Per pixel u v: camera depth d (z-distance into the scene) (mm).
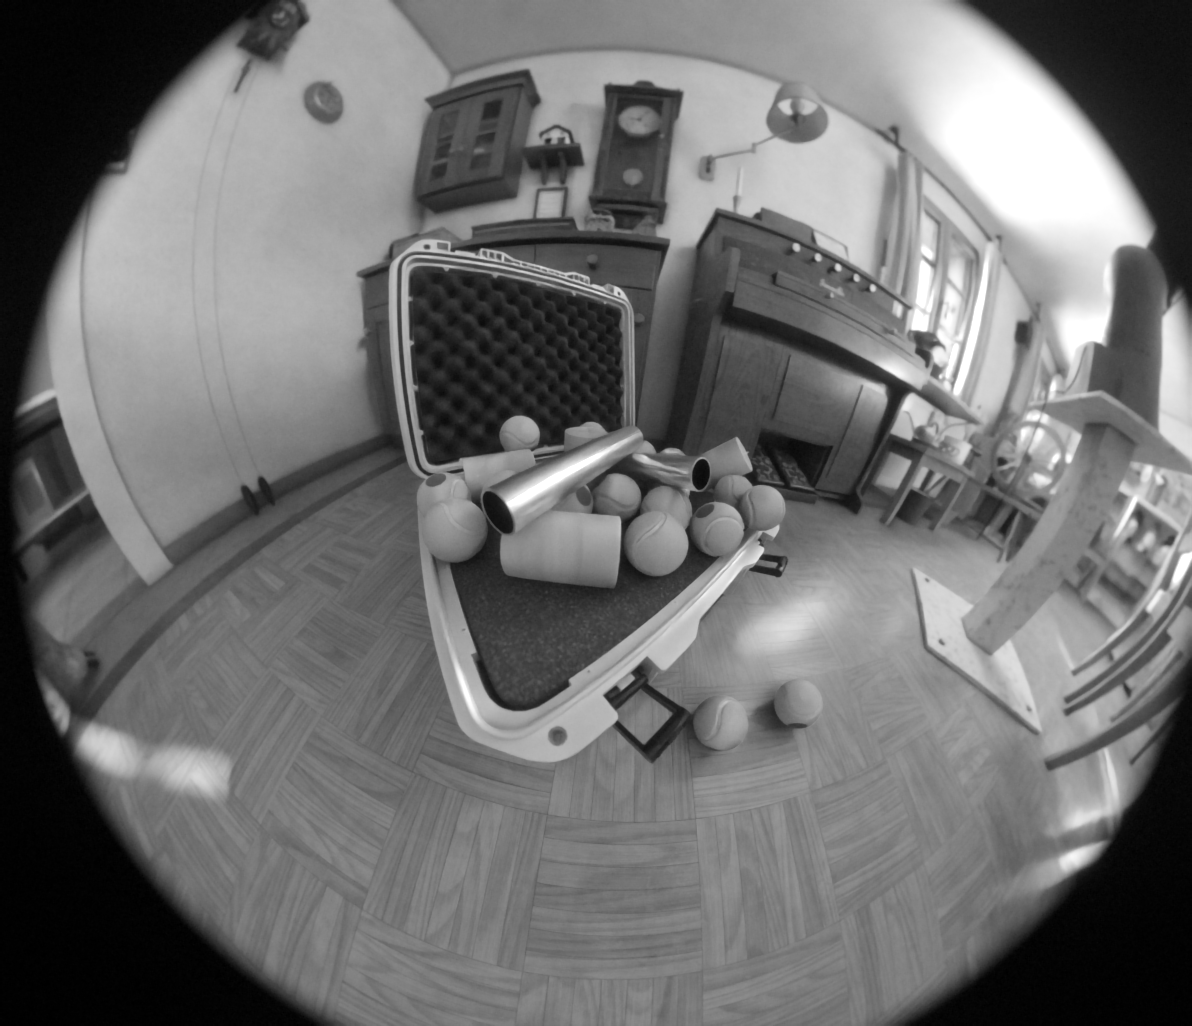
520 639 161
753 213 644
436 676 236
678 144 503
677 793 160
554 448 474
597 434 330
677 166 568
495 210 687
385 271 520
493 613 176
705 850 104
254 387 305
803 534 663
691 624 182
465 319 294
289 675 144
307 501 470
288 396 431
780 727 215
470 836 97
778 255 540
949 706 150
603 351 483
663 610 201
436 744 167
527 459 322
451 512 191
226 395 222
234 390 244
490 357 346
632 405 569
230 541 243
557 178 618
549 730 105
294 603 230
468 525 196
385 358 673
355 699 170
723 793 155
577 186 642
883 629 334
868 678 251
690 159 541
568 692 132
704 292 685
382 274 512
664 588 226
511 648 153
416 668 236
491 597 190
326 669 180
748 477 941
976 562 548
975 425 766
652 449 455
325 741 111
